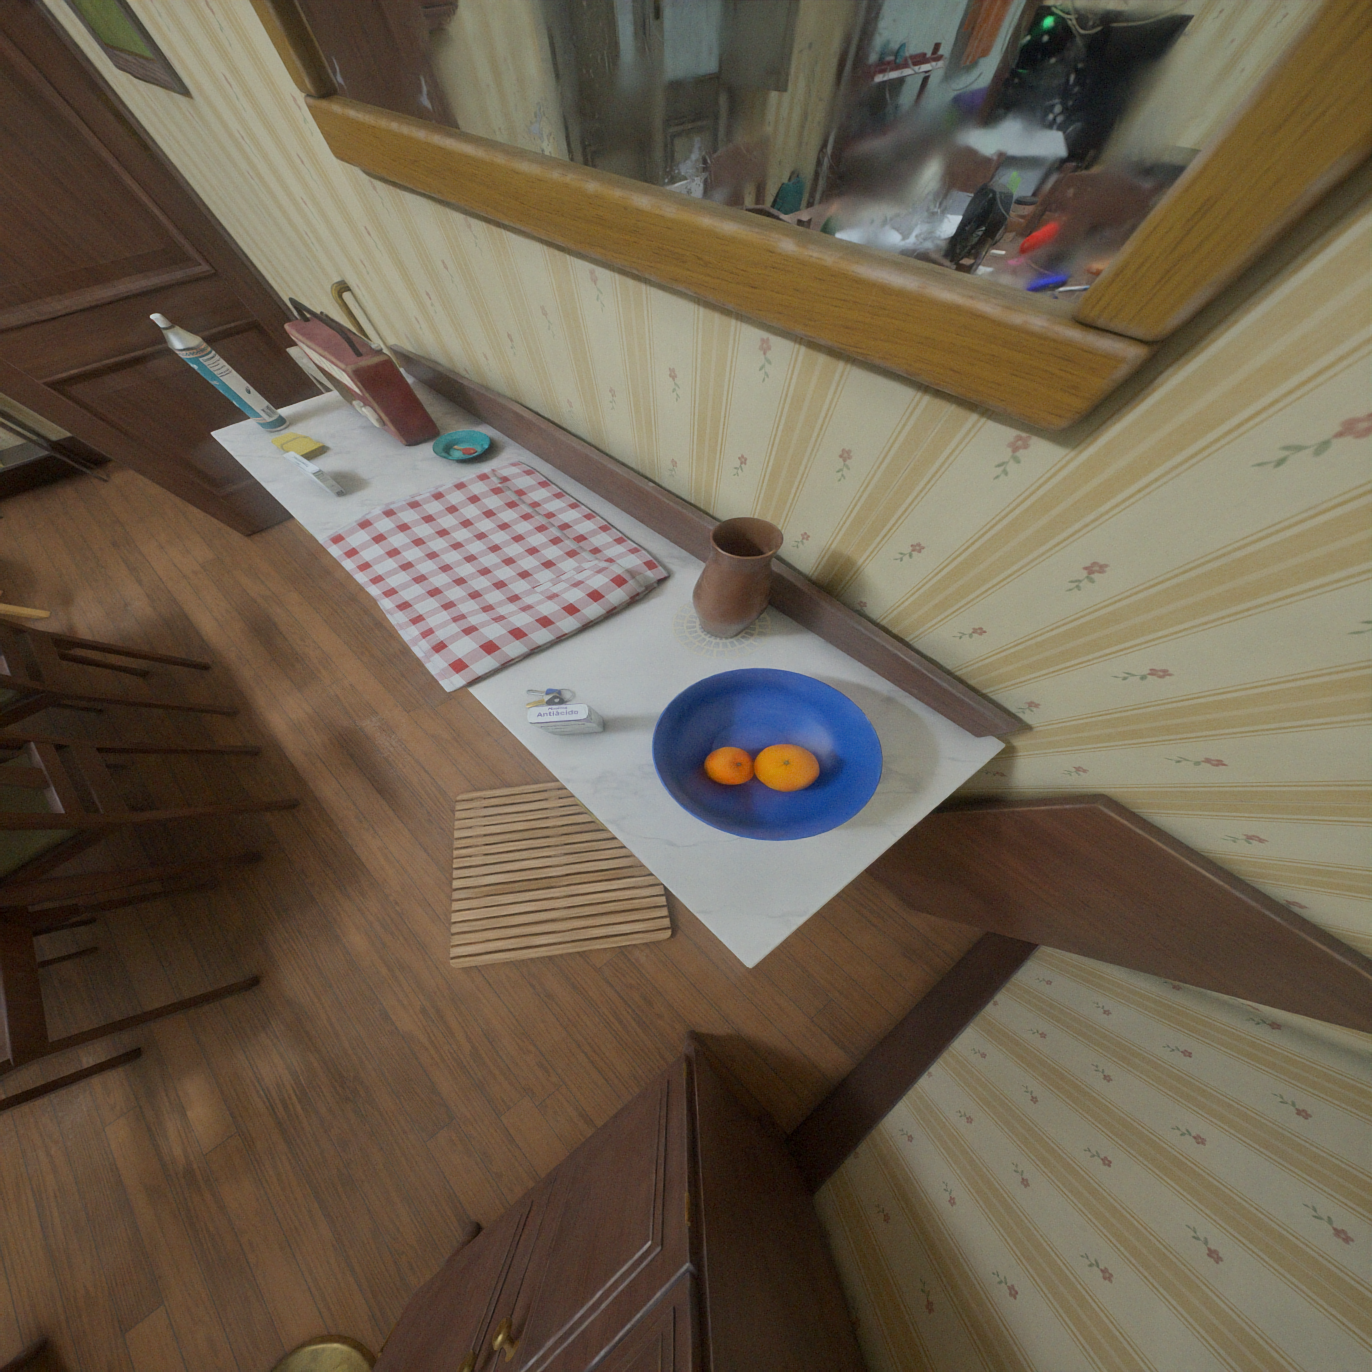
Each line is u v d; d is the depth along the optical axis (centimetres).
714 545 39.8
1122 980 82.9
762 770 45.2
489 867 122.9
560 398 65.8
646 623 61.7
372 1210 94.2
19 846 88.4
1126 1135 63.1
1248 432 22.0
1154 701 37.1
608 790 50.6
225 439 84.3
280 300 134.1
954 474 33.8
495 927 119.0
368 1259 90.9
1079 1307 52.1
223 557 186.8
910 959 113.5
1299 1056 59.2
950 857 82.3
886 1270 66.5
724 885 45.6
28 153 98.8
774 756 45.0
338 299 89.7
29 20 88.4
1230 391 21.4
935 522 38.2
